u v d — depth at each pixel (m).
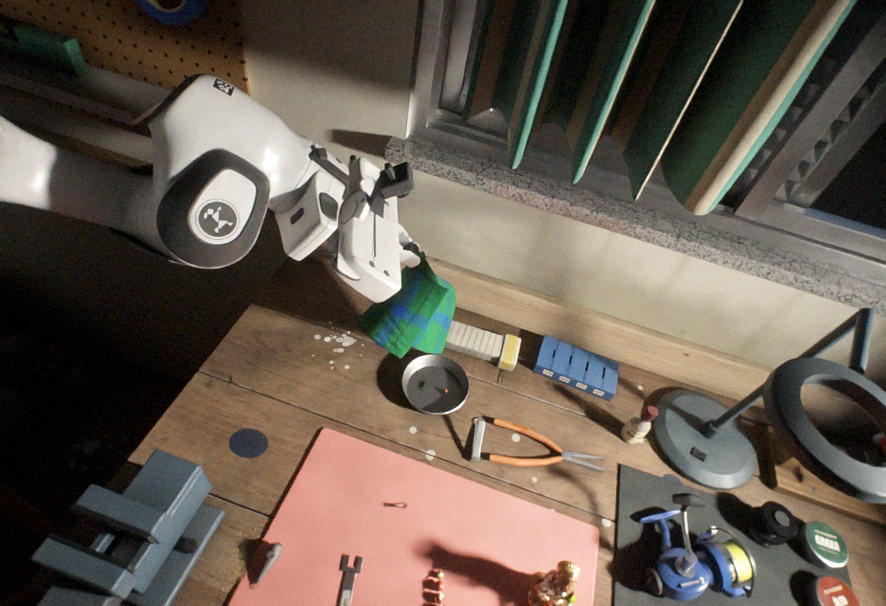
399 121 0.727
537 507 0.714
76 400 1.596
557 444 0.789
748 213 0.694
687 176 0.521
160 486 0.578
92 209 0.499
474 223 0.818
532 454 0.771
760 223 0.704
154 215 0.448
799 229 0.689
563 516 0.712
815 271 0.687
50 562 0.482
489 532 0.682
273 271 1.067
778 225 0.694
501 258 0.854
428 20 0.633
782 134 0.649
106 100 0.737
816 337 0.779
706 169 0.496
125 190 0.517
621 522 0.719
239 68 0.717
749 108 0.444
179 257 0.460
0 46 0.761
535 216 0.774
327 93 0.730
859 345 0.505
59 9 0.736
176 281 1.207
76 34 0.759
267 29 0.687
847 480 0.405
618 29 0.462
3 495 0.850
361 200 0.586
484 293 0.896
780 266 0.682
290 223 0.523
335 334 0.861
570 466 0.768
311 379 0.797
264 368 0.797
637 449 0.805
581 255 0.801
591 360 0.878
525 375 0.866
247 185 0.469
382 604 0.607
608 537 0.706
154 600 0.567
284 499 0.672
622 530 0.712
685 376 0.894
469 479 0.730
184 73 0.751
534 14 0.499
